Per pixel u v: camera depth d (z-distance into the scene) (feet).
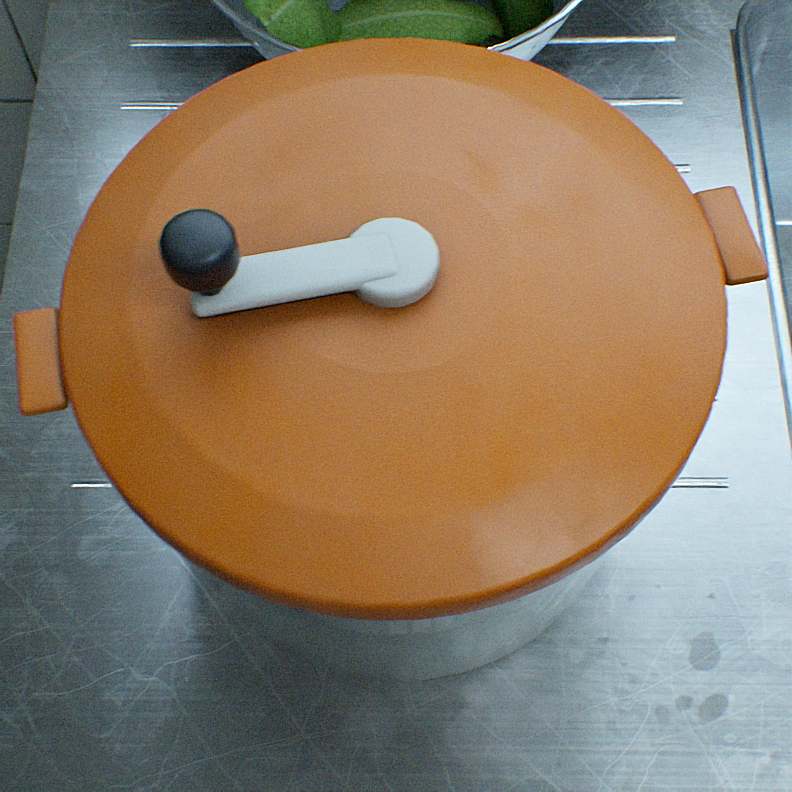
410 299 1.638
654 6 2.808
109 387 1.641
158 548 2.241
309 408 1.590
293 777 2.053
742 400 2.353
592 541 1.544
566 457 1.564
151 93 2.724
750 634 2.147
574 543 1.541
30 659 2.153
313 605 1.538
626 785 2.037
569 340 1.630
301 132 1.799
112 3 2.845
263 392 1.603
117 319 1.677
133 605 2.193
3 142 4.086
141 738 2.088
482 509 1.537
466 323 1.634
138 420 1.613
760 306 2.446
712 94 2.690
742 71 2.717
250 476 1.560
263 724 2.094
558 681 2.116
